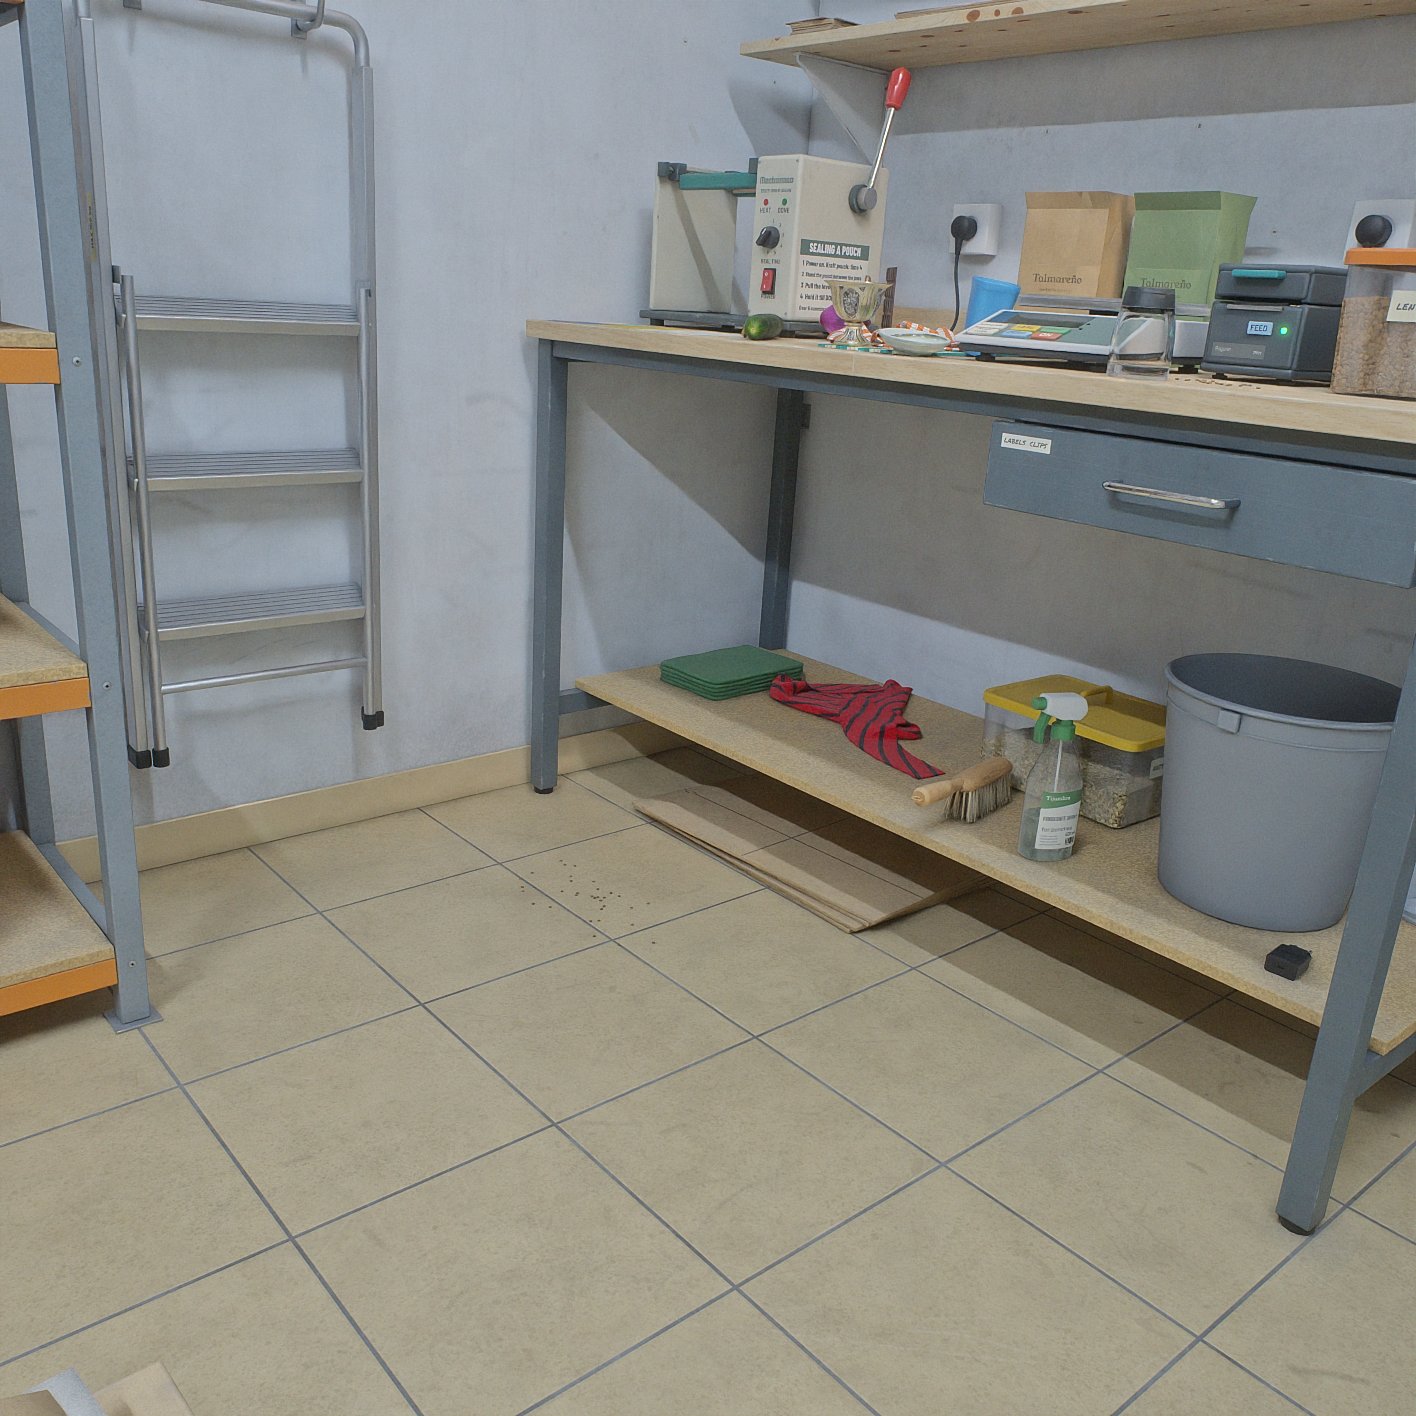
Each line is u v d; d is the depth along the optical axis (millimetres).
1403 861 1278
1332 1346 1279
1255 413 1297
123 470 1867
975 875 2215
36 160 1360
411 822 2364
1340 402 1236
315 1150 1471
